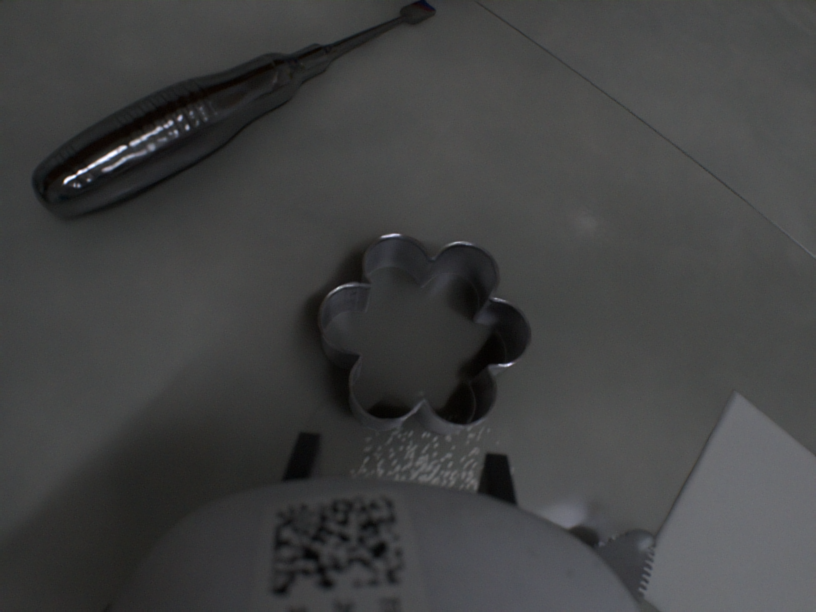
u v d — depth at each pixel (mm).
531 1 268
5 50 216
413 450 184
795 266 234
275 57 207
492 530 63
